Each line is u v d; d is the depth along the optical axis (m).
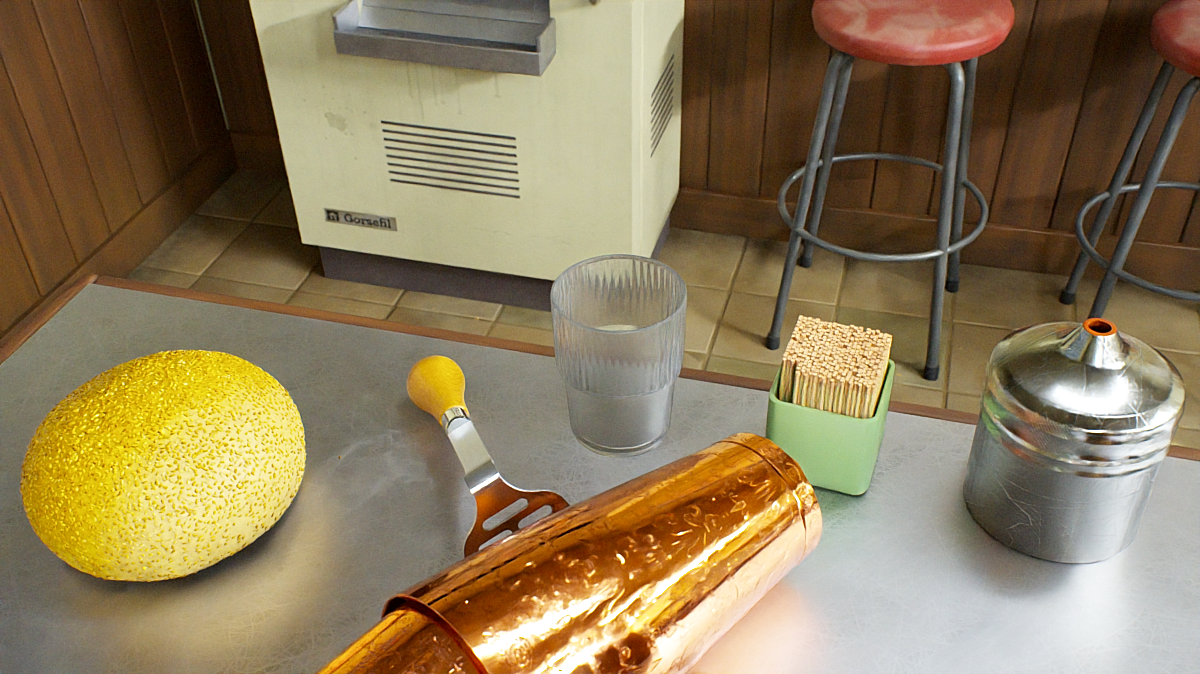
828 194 2.358
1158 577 0.557
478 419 0.652
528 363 0.688
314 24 2.004
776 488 0.514
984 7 1.826
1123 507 0.545
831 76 1.873
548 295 2.247
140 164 2.403
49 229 2.187
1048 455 0.530
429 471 0.621
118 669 0.533
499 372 0.682
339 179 2.182
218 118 2.636
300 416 0.658
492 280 2.263
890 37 1.776
